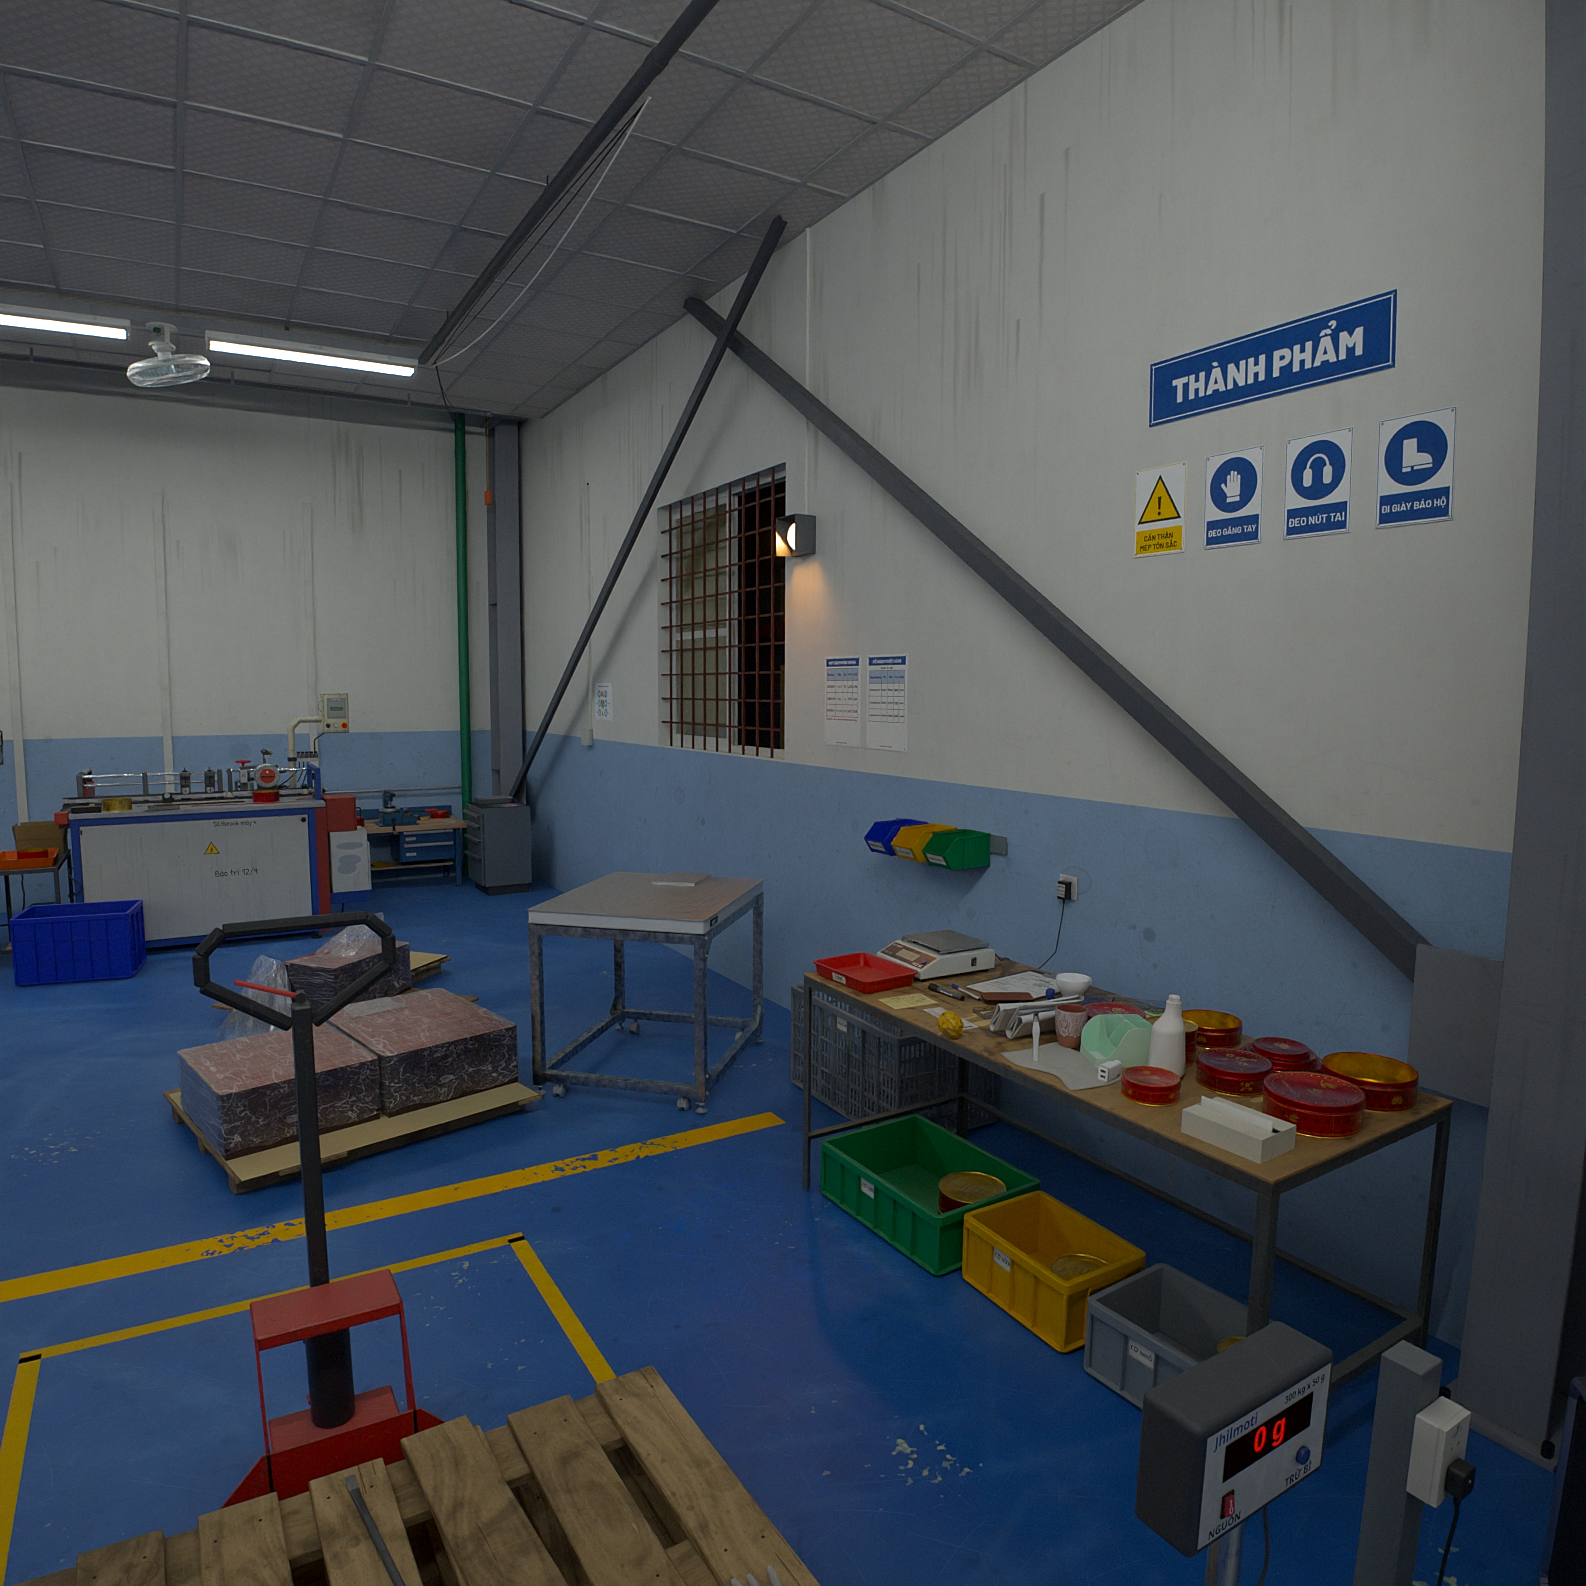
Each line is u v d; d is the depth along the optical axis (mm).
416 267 5296
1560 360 2034
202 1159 3567
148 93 3620
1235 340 2956
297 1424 1958
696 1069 4015
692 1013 5316
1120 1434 2262
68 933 5649
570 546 7927
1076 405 3502
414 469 8679
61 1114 3905
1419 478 2531
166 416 7684
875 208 4410
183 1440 2191
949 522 3963
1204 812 3147
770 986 5546
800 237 4933
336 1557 1571
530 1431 1877
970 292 3925
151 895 6274
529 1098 3966
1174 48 3062
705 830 6132
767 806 5479
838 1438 2258
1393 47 2499
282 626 8258
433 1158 3626
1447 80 2395
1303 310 2771
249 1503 1674
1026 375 3696
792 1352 2567
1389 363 2575
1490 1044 2349
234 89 3628
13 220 4601
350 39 3361
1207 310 3034
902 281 4278
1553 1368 2121
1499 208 2323
